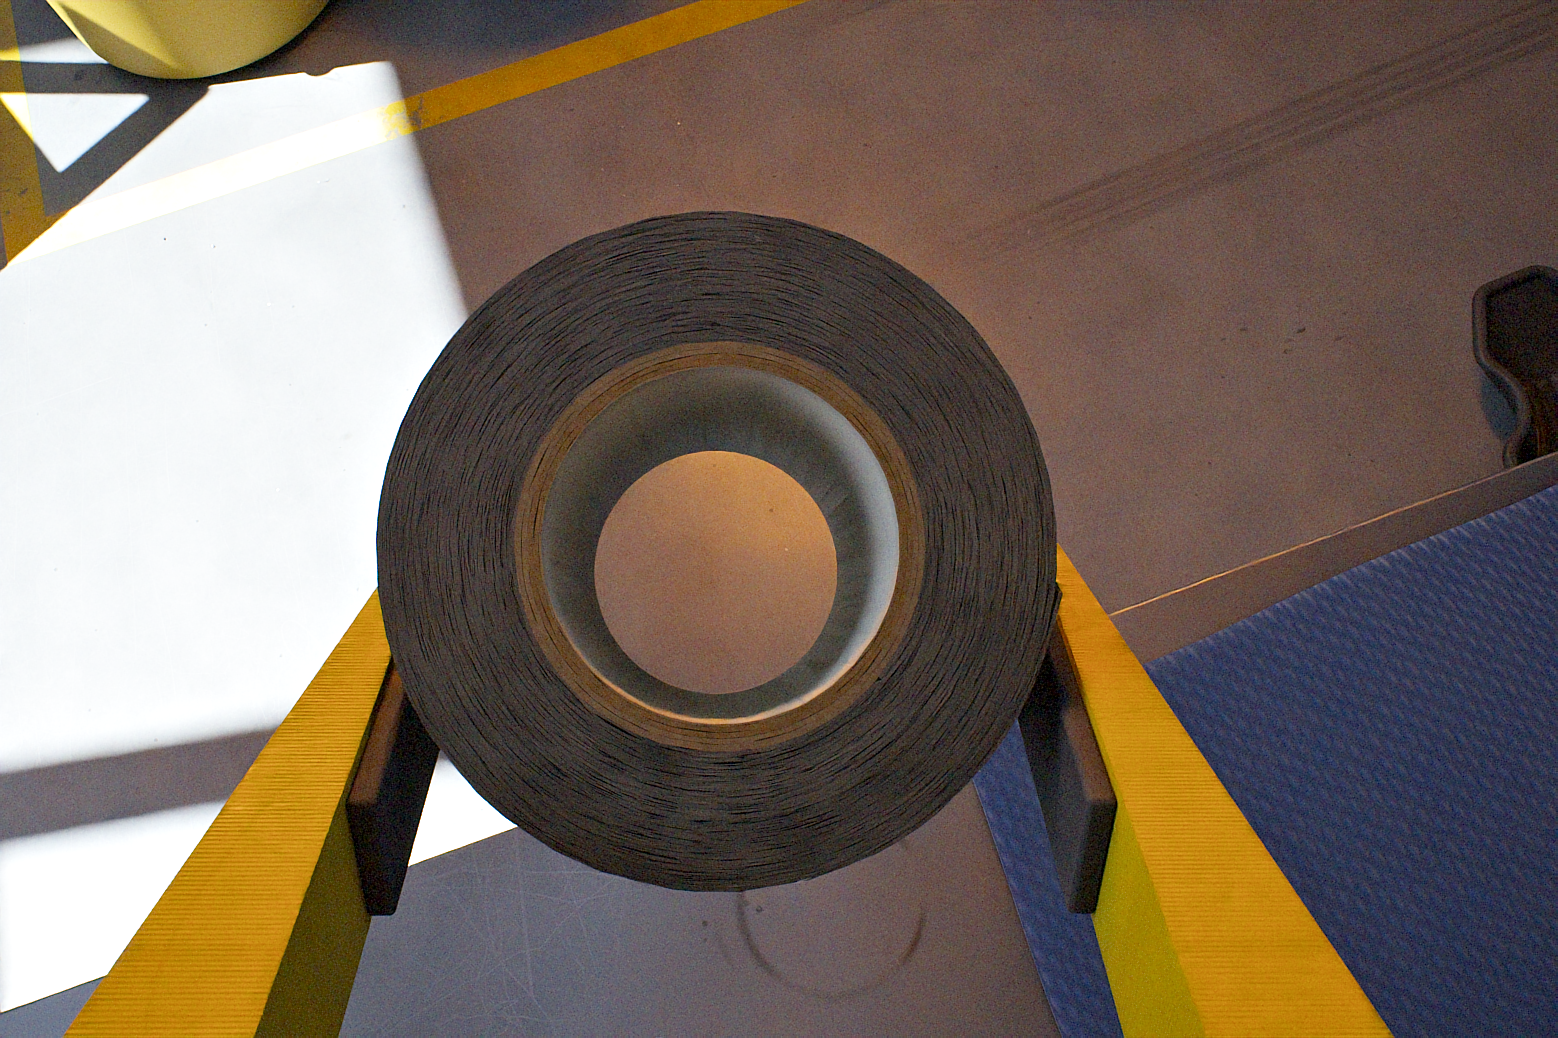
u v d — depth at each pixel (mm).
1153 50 1529
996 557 101
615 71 1577
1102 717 100
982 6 1571
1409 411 1345
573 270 102
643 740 99
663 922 346
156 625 1365
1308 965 81
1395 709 350
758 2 1597
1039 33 1550
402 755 100
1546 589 358
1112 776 95
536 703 99
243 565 1382
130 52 1566
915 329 103
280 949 80
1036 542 101
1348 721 350
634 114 1553
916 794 100
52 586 1390
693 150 1528
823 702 100
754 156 1518
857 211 1481
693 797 99
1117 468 1347
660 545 1354
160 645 1356
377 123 1575
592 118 1555
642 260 102
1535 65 1482
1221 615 364
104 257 1537
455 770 1286
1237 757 349
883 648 100
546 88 1576
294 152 1569
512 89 1578
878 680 100
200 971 79
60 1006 350
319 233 1526
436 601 99
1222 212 1445
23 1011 350
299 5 1589
